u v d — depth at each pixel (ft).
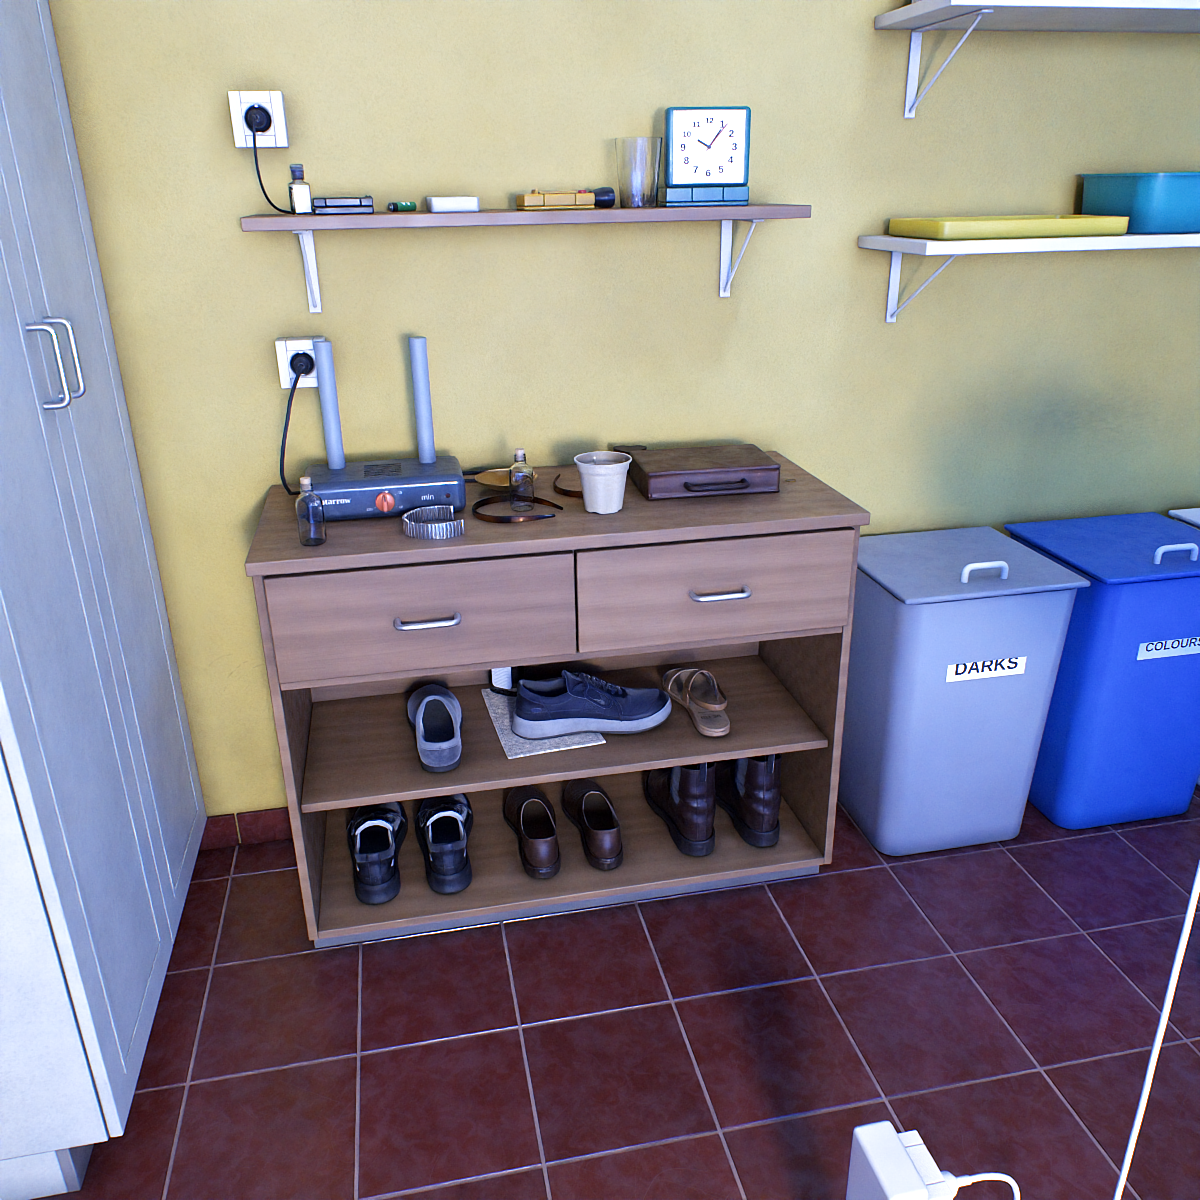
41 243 4.487
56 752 4.091
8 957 4.015
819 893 6.323
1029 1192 4.437
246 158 5.400
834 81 5.863
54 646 4.181
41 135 4.626
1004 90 6.079
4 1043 4.157
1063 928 5.993
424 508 5.278
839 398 6.597
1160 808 6.961
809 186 6.055
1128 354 6.907
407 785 5.621
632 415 6.356
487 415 6.171
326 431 5.428
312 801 5.489
